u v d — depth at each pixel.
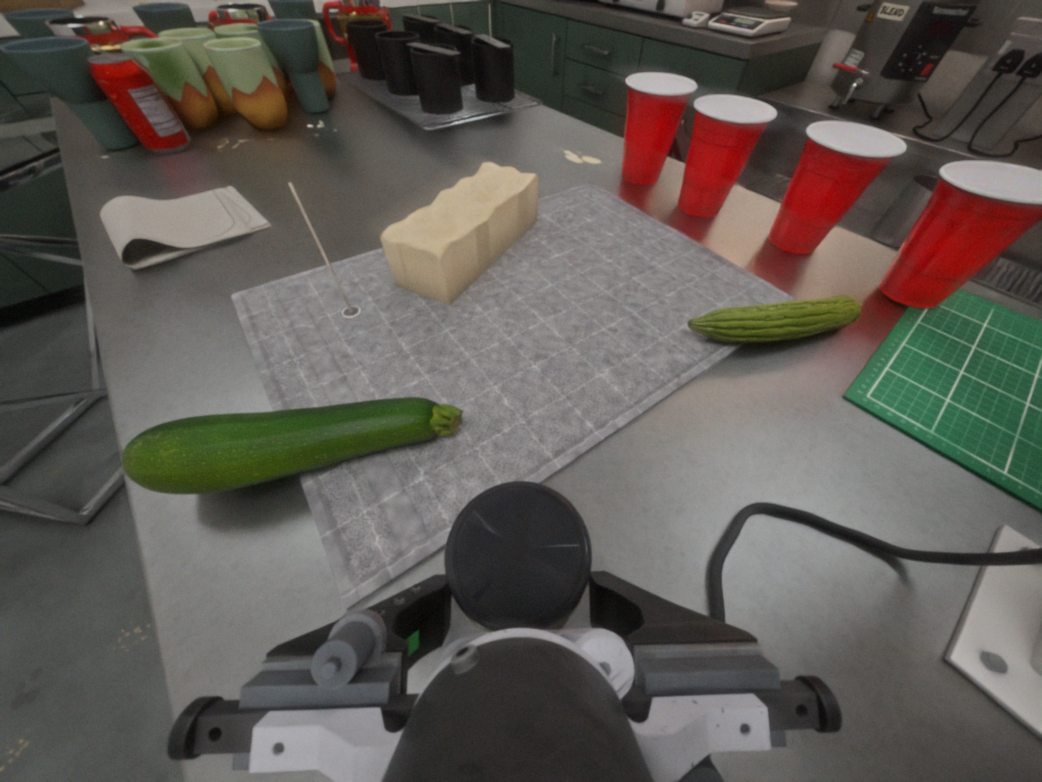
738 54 1.284
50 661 0.914
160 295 0.382
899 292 0.400
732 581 0.233
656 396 0.315
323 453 0.243
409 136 0.662
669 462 0.282
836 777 0.180
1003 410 0.318
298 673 0.107
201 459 0.217
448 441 0.283
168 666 0.199
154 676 0.902
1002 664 0.202
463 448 0.280
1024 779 0.182
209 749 0.096
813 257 0.460
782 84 1.513
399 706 0.100
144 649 0.933
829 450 0.292
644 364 0.337
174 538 0.239
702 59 1.372
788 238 0.455
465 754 0.055
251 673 0.198
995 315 0.397
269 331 0.349
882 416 0.311
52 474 1.205
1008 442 0.299
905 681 0.204
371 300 0.380
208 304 0.376
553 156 0.627
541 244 0.453
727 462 0.283
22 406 0.940
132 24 1.305
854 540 0.250
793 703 0.104
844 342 0.368
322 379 0.316
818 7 1.461
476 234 0.373
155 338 0.345
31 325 1.611
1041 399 0.327
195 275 0.404
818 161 0.390
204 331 0.352
